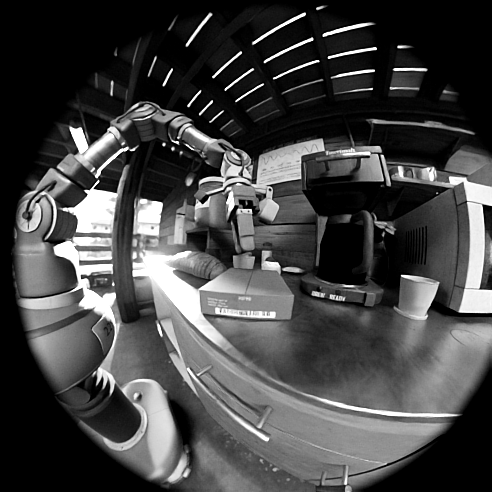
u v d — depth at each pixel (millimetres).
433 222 131
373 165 157
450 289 78
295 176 641
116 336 558
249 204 237
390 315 136
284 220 697
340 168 199
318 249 415
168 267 411
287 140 654
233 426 174
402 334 85
